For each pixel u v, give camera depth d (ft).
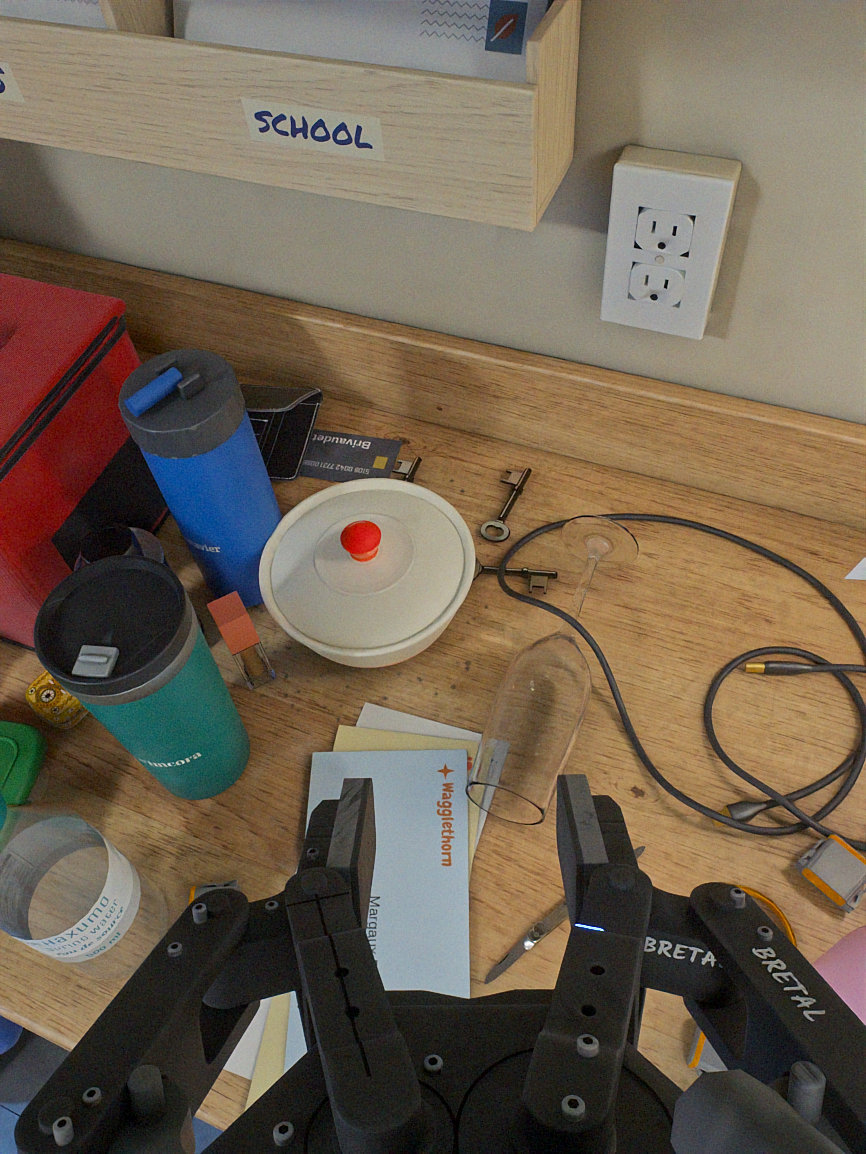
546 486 2.468
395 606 2.011
